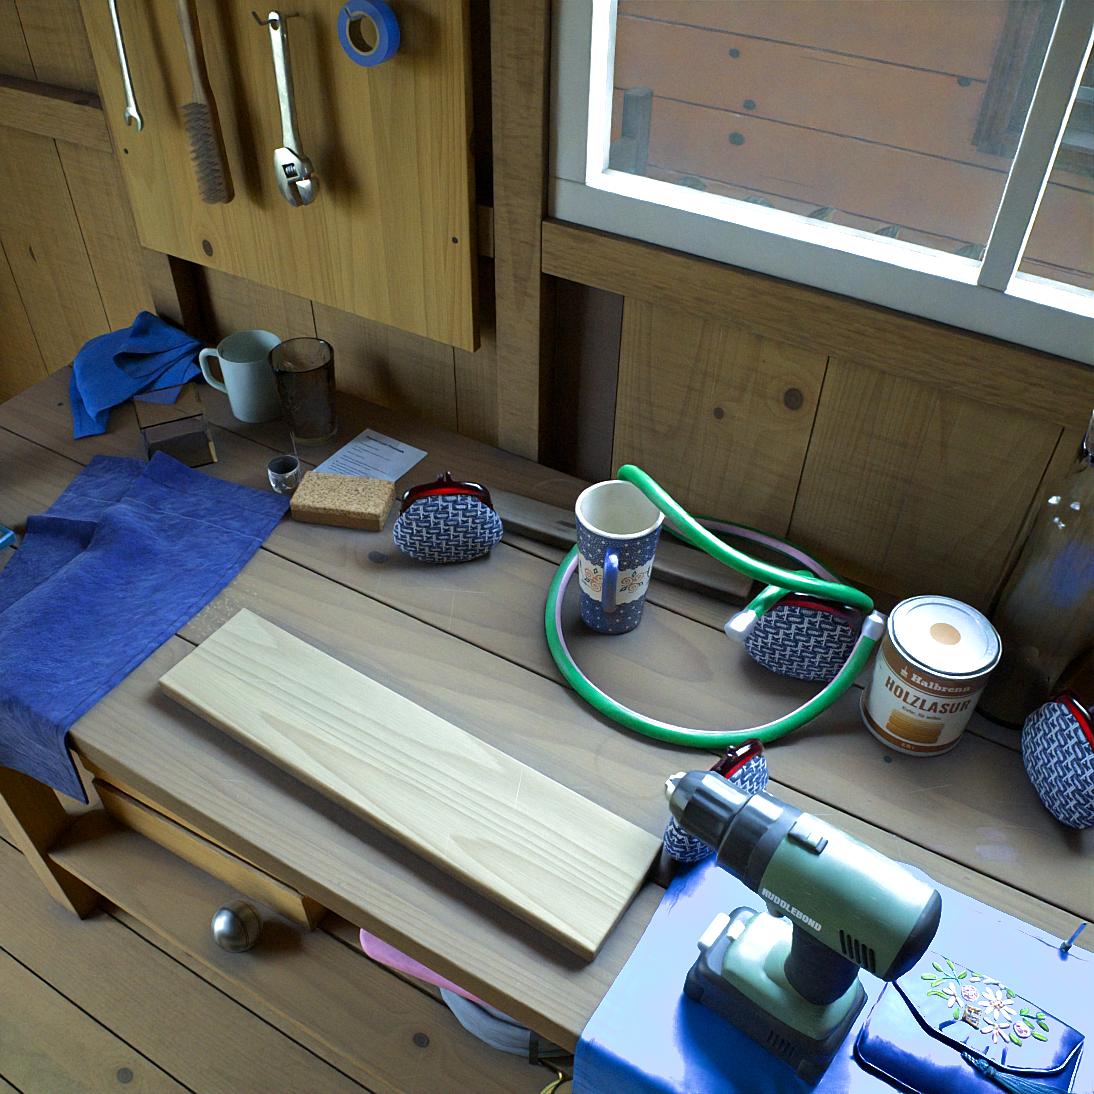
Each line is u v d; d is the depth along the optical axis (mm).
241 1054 1579
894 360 952
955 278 889
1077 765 860
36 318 1775
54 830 1595
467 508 1093
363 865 865
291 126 1085
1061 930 824
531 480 1251
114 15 1122
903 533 1111
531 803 888
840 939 616
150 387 1383
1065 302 862
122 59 1154
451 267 1140
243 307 1462
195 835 1510
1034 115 776
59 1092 1527
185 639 1056
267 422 1334
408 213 1124
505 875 836
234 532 1168
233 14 1080
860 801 917
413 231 1136
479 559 1147
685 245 1006
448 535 1105
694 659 1041
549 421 1267
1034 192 810
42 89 1366
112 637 1047
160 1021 1614
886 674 927
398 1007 1423
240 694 972
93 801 1688
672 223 998
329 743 932
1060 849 881
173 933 1497
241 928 1438
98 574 1099
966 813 908
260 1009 1633
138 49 1182
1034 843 885
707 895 847
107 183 1451
